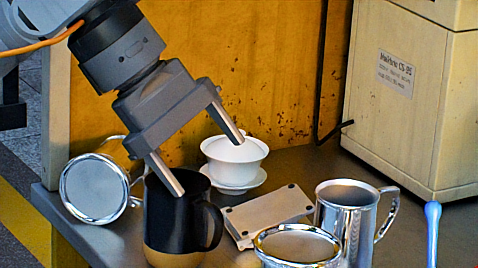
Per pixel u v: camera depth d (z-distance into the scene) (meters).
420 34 1.780
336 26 1.962
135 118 1.359
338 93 2.013
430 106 1.785
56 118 1.755
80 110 1.781
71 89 1.761
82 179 1.697
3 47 1.322
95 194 1.699
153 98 1.366
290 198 1.719
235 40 1.874
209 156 1.789
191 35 1.831
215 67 1.873
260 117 1.950
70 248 1.848
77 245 1.689
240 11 1.859
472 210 1.827
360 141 1.949
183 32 1.822
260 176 1.848
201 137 1.907
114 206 1.698
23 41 1.310
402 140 1.855
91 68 1.354
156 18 1.790
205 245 1.610
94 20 1.334
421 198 1.835
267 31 1.898
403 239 1.728
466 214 1.813
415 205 1.831
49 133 1.759
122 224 1.717
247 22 1.873
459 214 1.812
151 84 1.363
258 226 1.677
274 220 1.680
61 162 1.785
